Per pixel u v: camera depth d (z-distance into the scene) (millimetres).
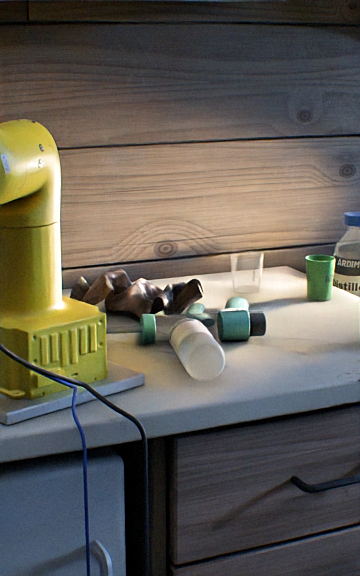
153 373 1230
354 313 1484
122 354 1296
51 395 1114
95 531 1149
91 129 1557
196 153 1643
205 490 1180
